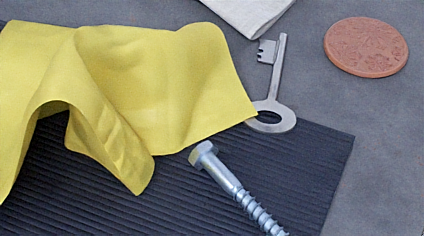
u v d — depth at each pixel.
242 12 0.564
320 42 0.566
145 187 0.472
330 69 0.548
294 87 0.535
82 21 0.572
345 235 0.458
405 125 0.516
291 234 0.454
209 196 0.469
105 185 0.472
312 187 0.476
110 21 0.573
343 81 0.541
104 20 0.573
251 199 0.455
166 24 0.573
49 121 0.504
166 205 0.464
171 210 0.462
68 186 0.471
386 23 0.573
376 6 0.594
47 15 0.575
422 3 0.598
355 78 0.543
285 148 0.496
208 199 0.468
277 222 0.459
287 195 0.472
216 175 0.467
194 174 0.480
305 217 0.462
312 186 0.477
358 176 0.487
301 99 0.528
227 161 0.487
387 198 0.476
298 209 0.465
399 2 0.598
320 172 0.484
